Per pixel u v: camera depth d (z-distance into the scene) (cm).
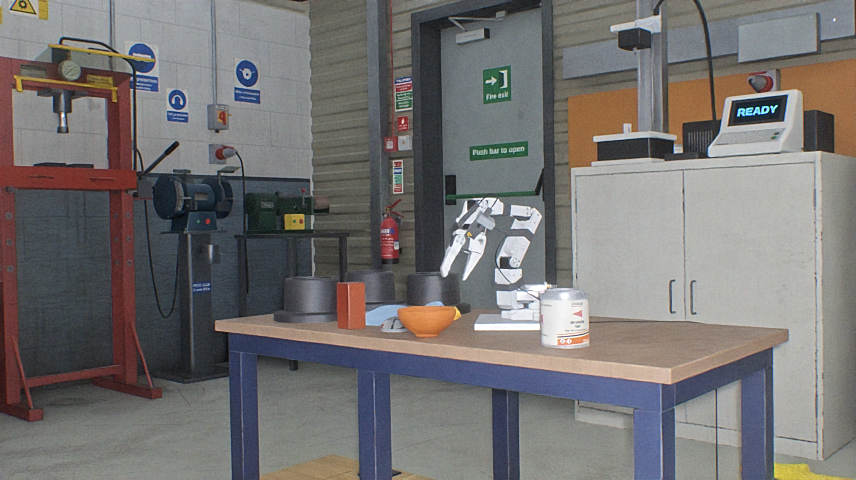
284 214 506.8
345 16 540.0
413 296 209.2
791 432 287.6
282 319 196.8
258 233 499.2
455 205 501.3
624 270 328.9
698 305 308.9
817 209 280.0
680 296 313.5
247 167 525.2
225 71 512.9
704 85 378.5
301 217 485.7
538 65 458.9
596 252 337.0
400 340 163.2
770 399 167.8
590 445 306.8
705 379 142.8
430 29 500.2
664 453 130.6
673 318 315.6
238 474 202.2
